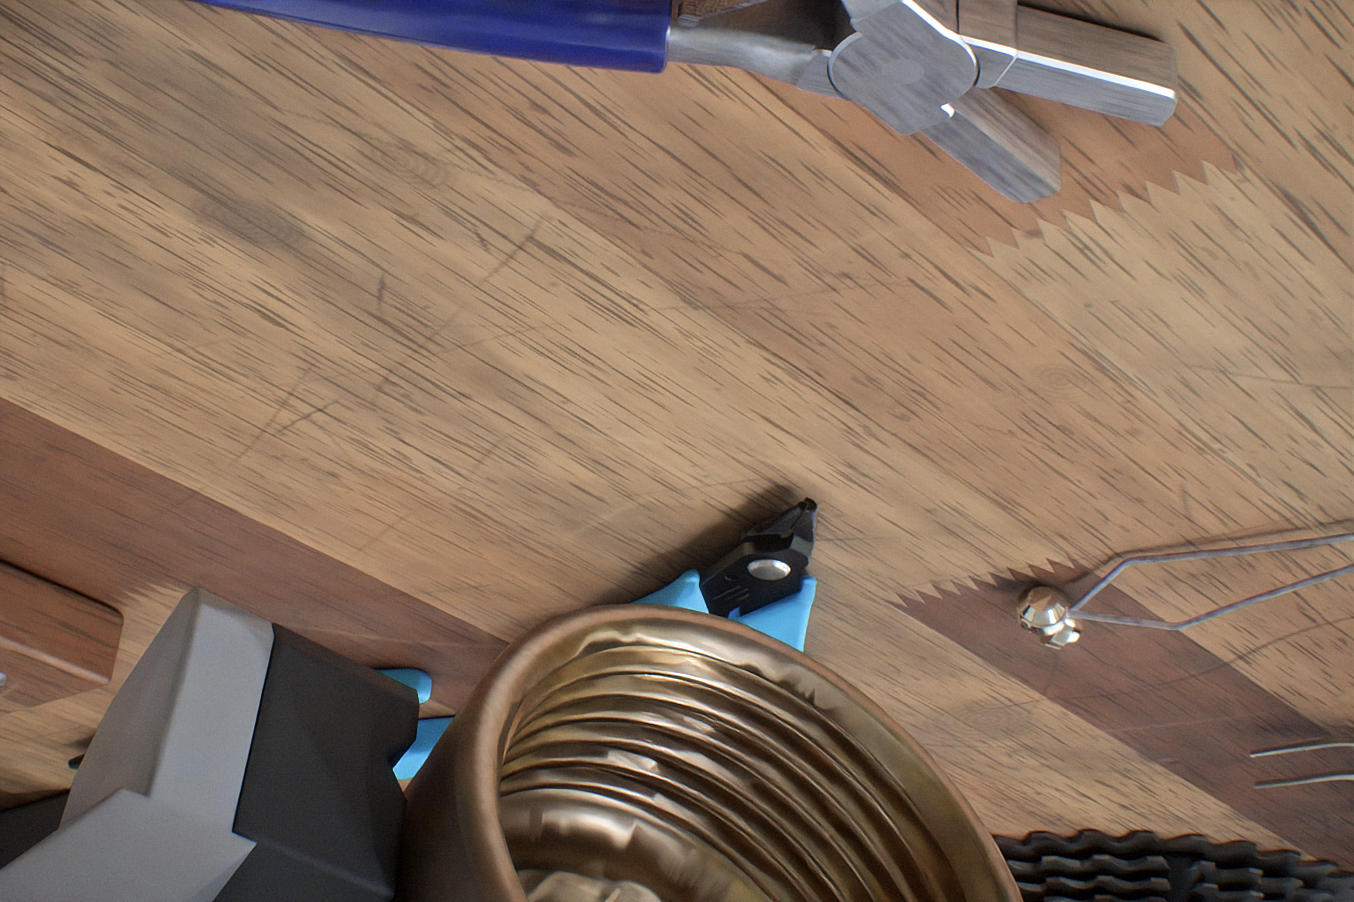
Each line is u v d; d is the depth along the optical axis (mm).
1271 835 522
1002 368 333
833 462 367
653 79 275
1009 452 357
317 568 430
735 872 137
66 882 98
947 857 125
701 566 411
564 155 293
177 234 321
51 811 586
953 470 365
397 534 411
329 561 426
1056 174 273
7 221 322
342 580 435
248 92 286
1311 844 526
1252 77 263
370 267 324
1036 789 509
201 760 109
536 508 395
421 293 329
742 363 339
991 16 249
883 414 350
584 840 135
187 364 357
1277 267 300
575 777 134
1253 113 270
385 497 397
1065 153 281
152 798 105
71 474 401
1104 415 343
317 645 121
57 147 303
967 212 295
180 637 116
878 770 130
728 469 373
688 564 411
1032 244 301
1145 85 252
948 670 447
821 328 327
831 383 342
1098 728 469
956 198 293
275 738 113
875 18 244
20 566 444
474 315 334
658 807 136
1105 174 284
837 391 344
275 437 379
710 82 275
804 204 298
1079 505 372
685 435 363
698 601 405
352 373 355
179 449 387
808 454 365
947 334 325
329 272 326
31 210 319
